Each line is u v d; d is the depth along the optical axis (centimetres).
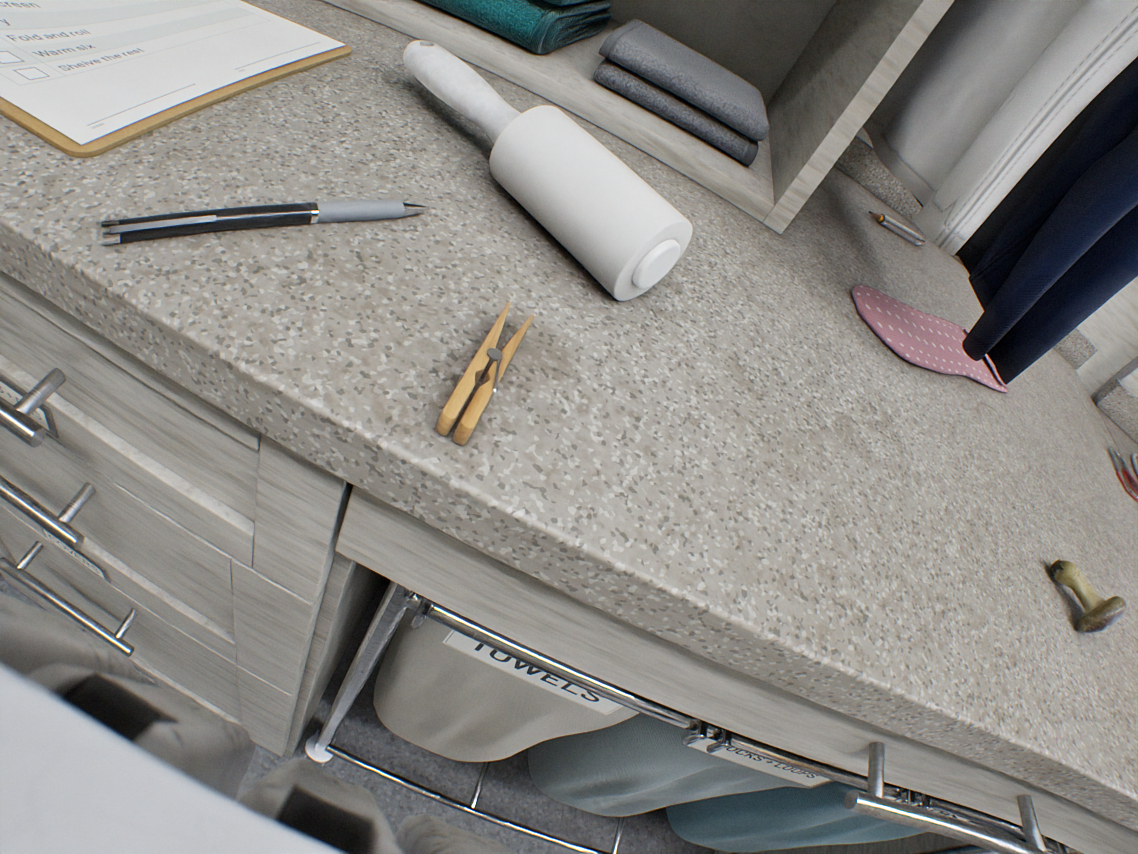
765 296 39.4
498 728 61.3
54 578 60.5
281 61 33.1
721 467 27.1
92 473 34.5
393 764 91.8
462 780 94.6
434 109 37.1
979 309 66.5
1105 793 25.9
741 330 35.2
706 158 46.3
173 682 71.1
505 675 50.0
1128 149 27.2
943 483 35.4
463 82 33.3
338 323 23.0
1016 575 33.3
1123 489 57.3
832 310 43.1
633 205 28.4
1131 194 26.6
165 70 28.1
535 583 27.4
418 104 36.7
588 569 22.2
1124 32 24.1
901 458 34.7
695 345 32.1
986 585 31.0
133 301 19.5
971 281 39.3
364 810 5.5
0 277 24.1
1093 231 28.6
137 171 23.2
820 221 55.3
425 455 21.1
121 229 20.0
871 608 25.6
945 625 27.2
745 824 71.3
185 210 23.1
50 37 25.9
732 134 47.6
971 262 44.4
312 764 7.8
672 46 51.0
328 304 23.3
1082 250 29.5
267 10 37.8
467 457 21.8
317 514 28.6
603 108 44.8
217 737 5.7
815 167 43.3
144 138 24.7
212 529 33.4
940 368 45.9
